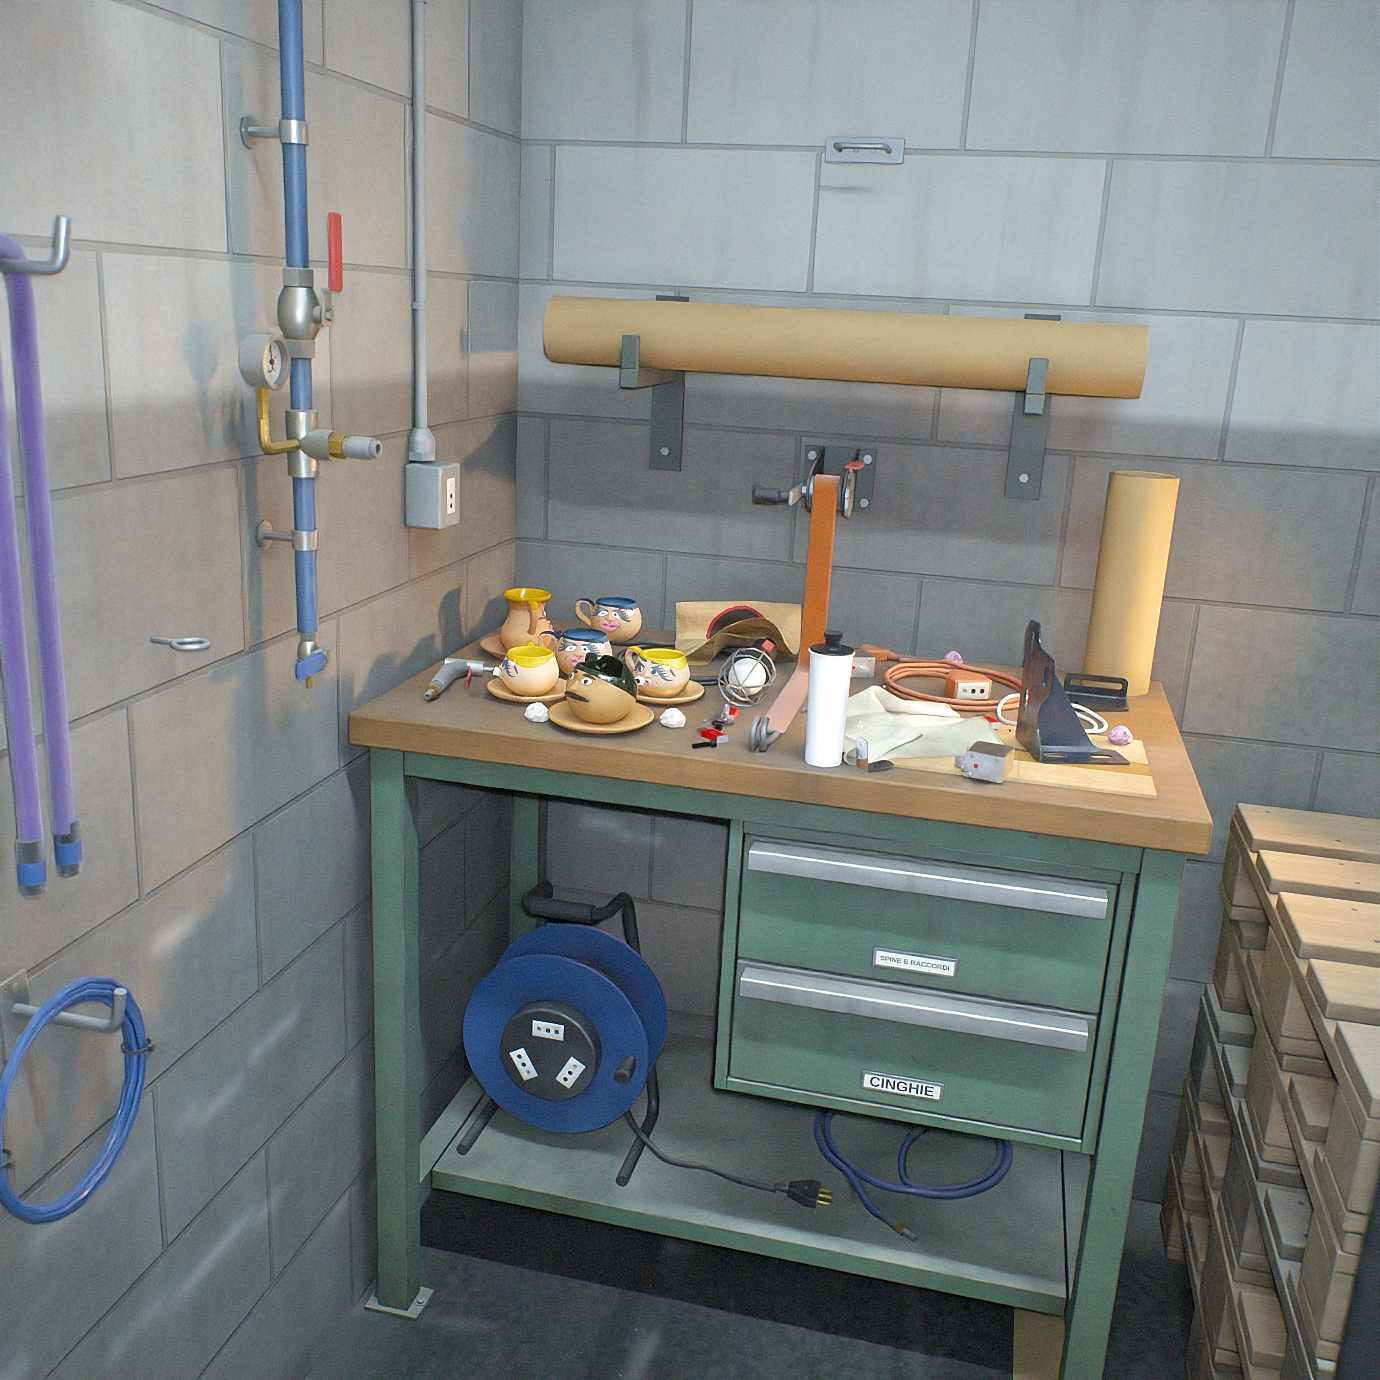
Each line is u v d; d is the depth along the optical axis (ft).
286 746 5.042
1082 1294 5.346
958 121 6.137
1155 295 6.127
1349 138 5.790
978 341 5.738
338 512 5.233
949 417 6.477
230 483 4.486
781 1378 5.941
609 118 6.498
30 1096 3.844
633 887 7.523
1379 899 5.508
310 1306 5.775
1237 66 5.821
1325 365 6.035
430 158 5.671
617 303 6.124
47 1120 3.930
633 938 6.556
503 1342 6.064
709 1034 7.646
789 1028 5.386
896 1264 5.826
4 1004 3.677
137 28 3.782
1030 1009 5.122
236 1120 4.990
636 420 6.844
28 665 3.639
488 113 6.203
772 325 5.932
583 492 7.007
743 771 5.044
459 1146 6.397
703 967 7.546
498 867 7.479
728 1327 6.222
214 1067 4.798
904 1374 5.999
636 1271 6.552
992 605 6.656
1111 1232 5.248
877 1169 6.458
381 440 5.521
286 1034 5.294
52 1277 4.034
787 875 5.219
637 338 5.995
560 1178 6.272
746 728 5.455
